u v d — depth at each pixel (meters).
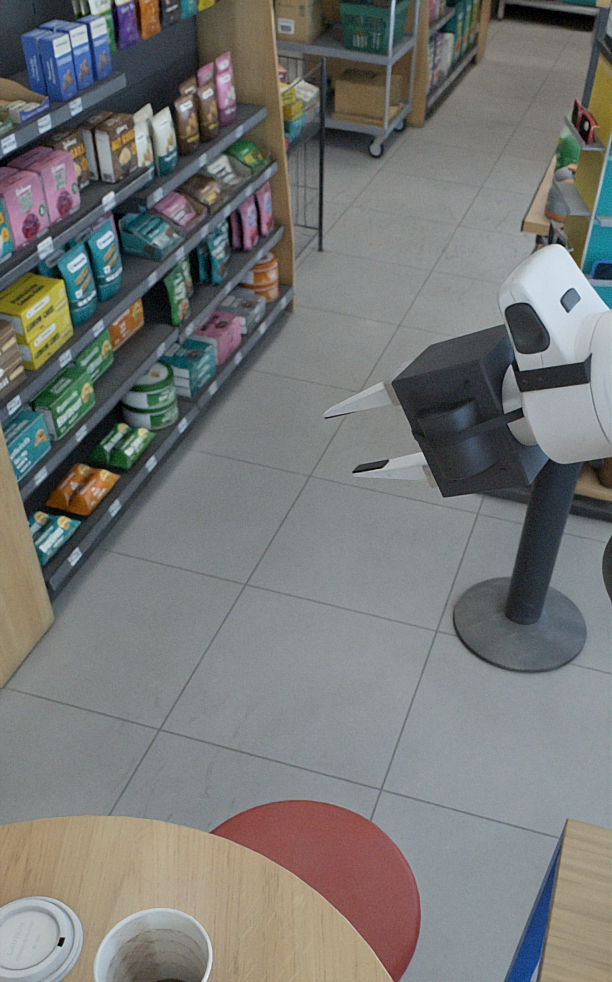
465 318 4.036
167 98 3.175
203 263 3.212
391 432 3.371
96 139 2.446
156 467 3.069
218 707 2.414
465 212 4.877
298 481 3.124
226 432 3.299
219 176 3.247
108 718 2.364
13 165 2.213
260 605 2.691
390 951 1.175
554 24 7.953
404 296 4.144
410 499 3.097
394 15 4.963
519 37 7.556
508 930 2.029
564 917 1.050
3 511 2.204
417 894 1.241
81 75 2.325
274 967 0.814
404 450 3.296
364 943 0.835
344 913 1.204
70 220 2.322
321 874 1.241
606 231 1.785
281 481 3.118
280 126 3.410
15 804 2.167
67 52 2.233
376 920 1.200
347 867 1.251
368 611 2.705
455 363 0.588
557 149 2.893
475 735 2.406
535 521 2.375
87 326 2.511
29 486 2.364
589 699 2.522
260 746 2.334
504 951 1.994
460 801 2.259
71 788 2.209
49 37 2.187
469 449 0.604
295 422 3.374
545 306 0.531
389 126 5.236
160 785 2.232
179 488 3.053
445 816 2.225
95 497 2.689
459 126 5.862
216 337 3.270
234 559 2.825
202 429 3.302
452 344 0.626
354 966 0.819
